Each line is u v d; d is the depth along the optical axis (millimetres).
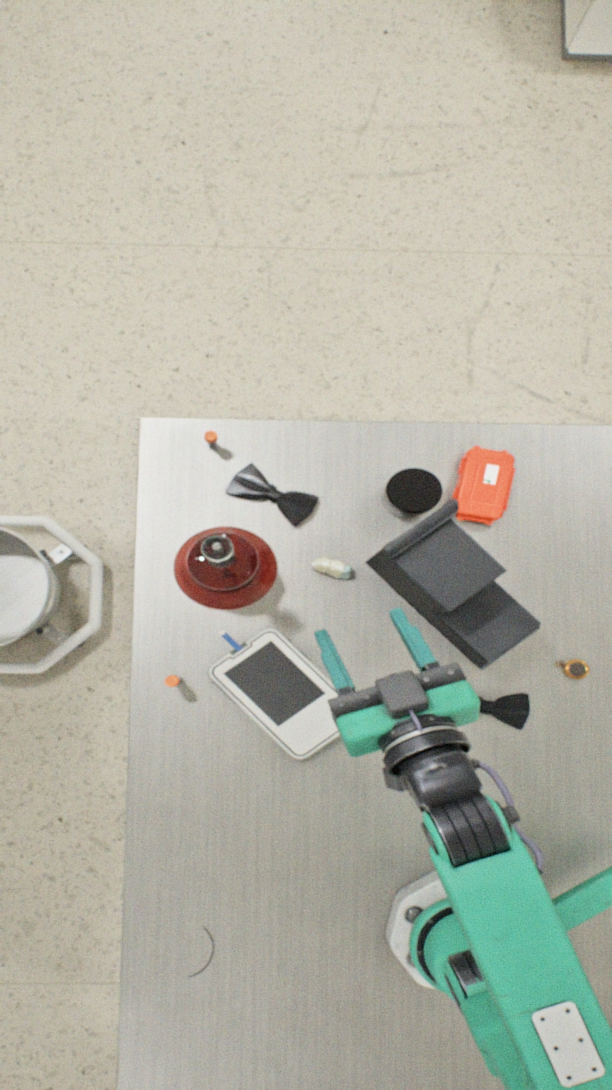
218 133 2364
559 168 2386
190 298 2311
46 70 2366
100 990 2117
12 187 2328
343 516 1351
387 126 2382
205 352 2297
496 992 703
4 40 2372
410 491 1285
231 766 1304
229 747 1307
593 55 2399
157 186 2342
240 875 1288
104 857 2151
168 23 2393
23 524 2122
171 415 2276
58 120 2352
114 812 2163
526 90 2408
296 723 1288
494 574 1132
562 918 1209
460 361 2318
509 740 1322
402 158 2374
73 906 2136
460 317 2331
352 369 2305
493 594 1227
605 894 1215
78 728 2182
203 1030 1263
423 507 1284
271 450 1358
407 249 2346
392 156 2374
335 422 1366
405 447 1366
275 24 2403
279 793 1302
